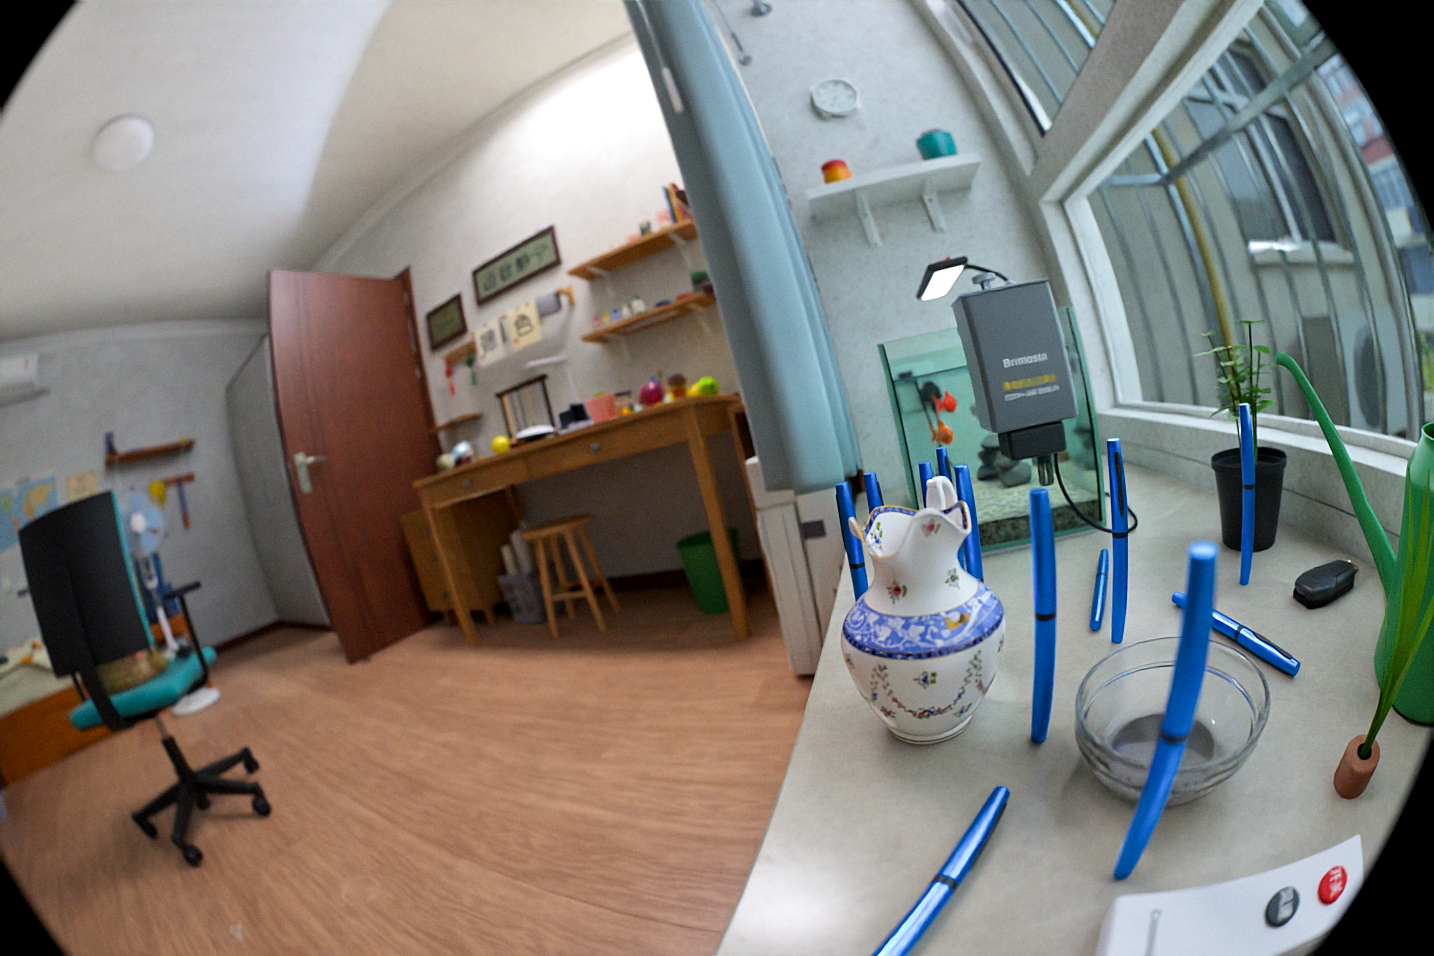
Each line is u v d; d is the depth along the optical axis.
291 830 0.687
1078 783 0.147
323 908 0.470
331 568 1.915
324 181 1.959
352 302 2.176
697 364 1.971
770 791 0.758
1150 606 0.243
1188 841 0.079
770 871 0.169
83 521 0.463
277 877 0.517
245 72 0.881
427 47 1.356
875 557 0.217
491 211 2.205
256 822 0.686
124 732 1.020
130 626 0.536
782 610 1.117
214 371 2.733
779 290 0.736
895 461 0.927
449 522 2.093
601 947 0.460
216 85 0.826
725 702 1.116
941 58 0.689
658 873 0.606
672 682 1.285
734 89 0.752
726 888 0.551
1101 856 0.103
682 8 0.674
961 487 0.273
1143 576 0.283
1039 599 0.179
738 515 2.028
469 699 1.394
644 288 1.990
